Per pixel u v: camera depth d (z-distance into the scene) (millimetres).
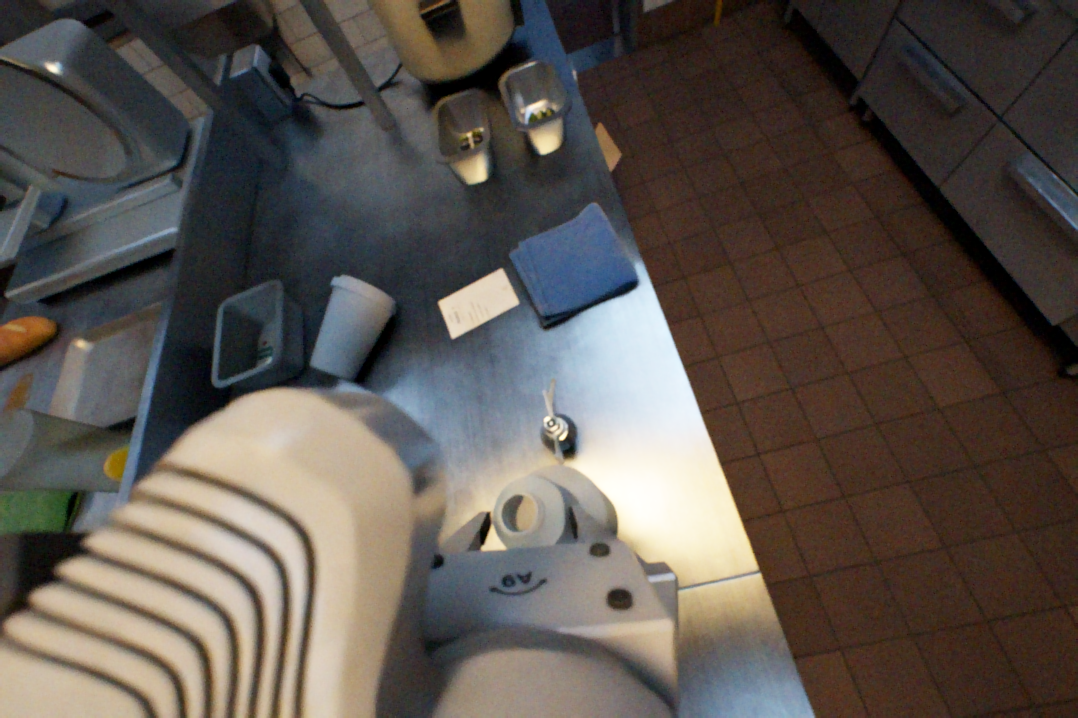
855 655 1040
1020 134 1049
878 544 1113
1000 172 1119
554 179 631
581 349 514
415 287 614
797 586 1119
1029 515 1064
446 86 783
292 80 1874
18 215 709
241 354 604
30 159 706
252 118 848
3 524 607
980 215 1203
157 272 774
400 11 640
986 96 1102
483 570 98
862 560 1108
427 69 721
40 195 748
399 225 671
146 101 745
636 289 528
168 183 751
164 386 532
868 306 1351
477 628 74
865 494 1162
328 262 677
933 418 1192
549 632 69
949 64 1172
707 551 402
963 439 1157
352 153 773
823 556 1131
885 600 1067
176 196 762
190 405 559
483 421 508
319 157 792
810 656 1059
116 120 687
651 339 498
